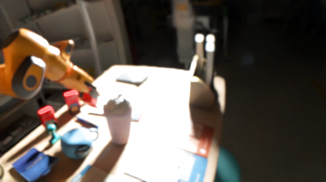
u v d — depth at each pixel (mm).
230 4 1943
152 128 474
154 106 542
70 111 762
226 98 1038
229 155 455
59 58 433
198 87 382
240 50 1306
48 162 553
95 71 1657
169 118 463
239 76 1063
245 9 1563
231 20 2248
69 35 1590
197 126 379
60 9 1165
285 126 451
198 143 344
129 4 2833
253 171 544
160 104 533
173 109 483
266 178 448
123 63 1330
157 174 363
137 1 3278
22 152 691
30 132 2163
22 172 582
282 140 441
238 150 706
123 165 440
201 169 296
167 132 432
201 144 336
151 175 371
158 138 436
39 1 1523
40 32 1826
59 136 642
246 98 862
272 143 501
